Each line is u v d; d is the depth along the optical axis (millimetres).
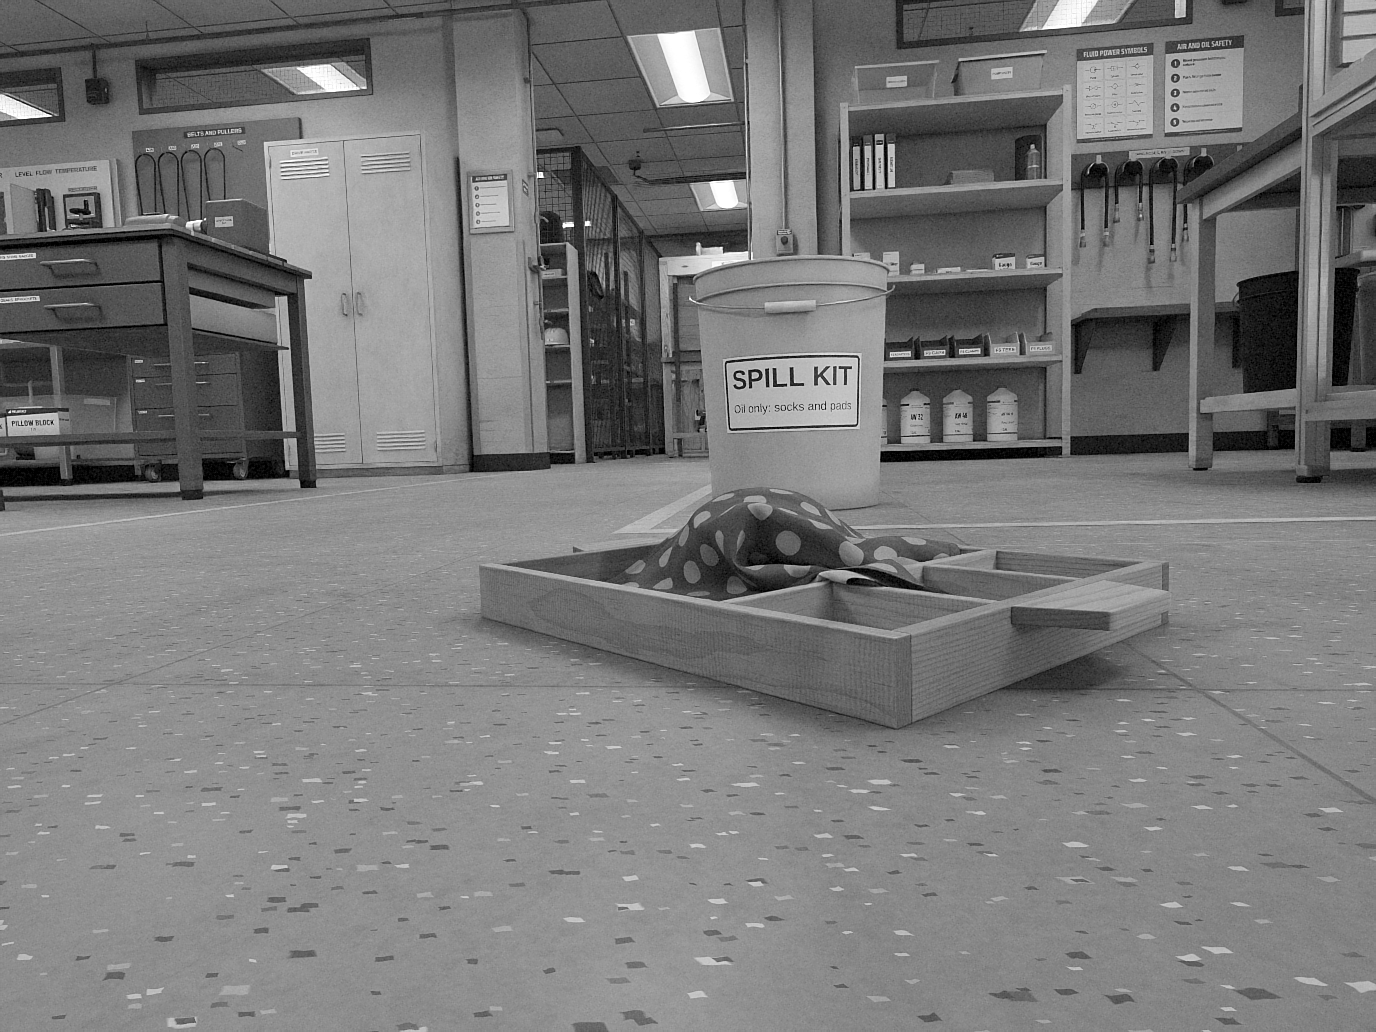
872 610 539
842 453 1635
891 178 4466
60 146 5427
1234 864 272
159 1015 214
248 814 333
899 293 4799
